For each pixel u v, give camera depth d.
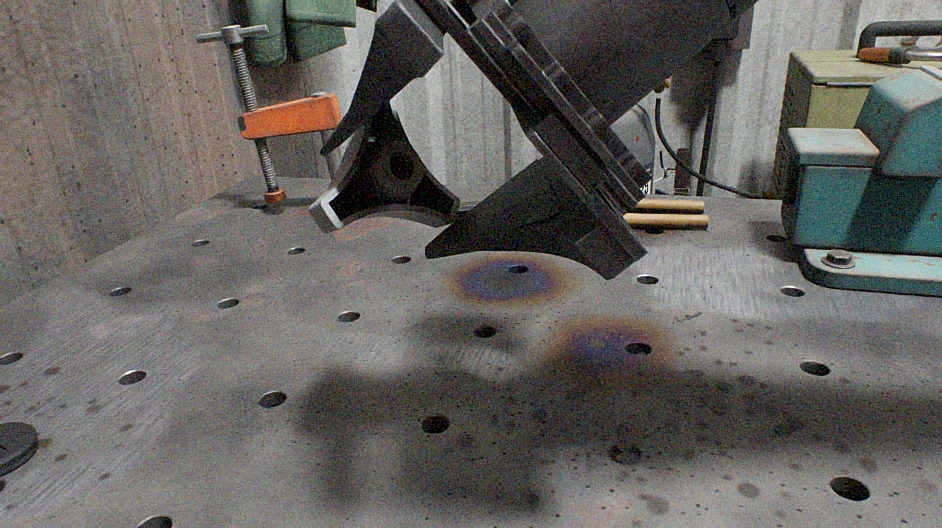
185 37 0.935
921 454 0.328
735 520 0.296
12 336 0.483
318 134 1.248
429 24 0.224
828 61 1.097
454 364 0.421
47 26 0.725
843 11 1.308
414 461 0.341
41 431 0.379
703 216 0.596
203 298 0.524
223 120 0.994
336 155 0.661
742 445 0.340
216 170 1.016
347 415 0.379
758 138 1.447
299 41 1.036
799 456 0.331
